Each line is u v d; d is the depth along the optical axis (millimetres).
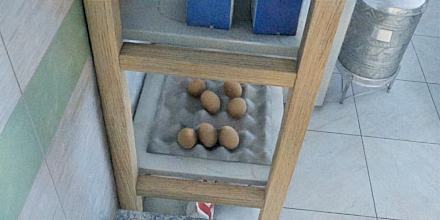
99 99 717
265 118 986
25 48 438
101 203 794
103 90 699
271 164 846
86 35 620
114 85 690
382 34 1987
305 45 608
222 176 901
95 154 725
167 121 987
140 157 918
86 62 632
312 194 1936
